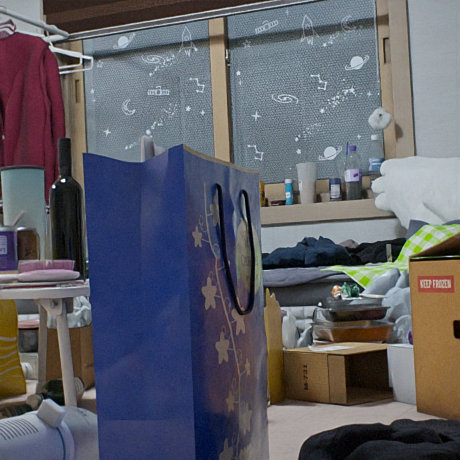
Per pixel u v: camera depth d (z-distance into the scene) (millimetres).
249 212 1191
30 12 4486
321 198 3959
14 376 2295
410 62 3764
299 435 1578
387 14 3937
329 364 1904
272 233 3980
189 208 994
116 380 1006
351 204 3832
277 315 1986
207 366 1014
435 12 3729
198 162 1030
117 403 1006
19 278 1679
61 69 4465
